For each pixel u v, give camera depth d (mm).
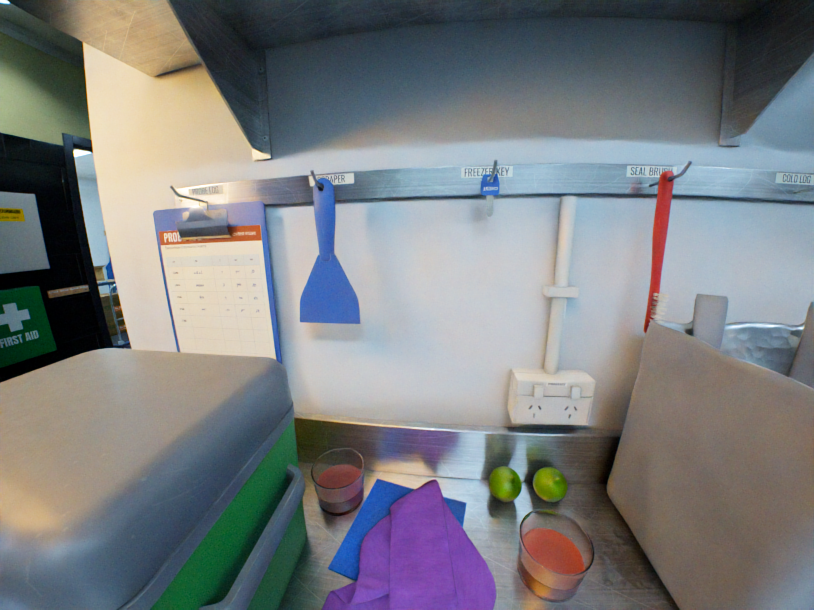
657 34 306
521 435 422
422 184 386
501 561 323
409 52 355
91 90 427
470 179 376
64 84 1539
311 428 475
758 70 268
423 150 383
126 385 244
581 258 386
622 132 341
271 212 434
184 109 414
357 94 377
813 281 340
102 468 145
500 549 338
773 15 244
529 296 409
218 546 188
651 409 323
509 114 357
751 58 273
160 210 443
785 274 345
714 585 208
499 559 326
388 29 351
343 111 384
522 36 332
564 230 363
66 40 1407
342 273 390
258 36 347
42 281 1529
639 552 312
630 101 331
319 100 385
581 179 356
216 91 401
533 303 410
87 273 1795
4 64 1237
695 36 298
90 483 133
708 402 247
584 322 406
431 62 354
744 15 270
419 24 341
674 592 249
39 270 1510
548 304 408
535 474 415
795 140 305
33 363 1474
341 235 427
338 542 353
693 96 316
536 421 411
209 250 445
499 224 392
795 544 157
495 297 416
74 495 124
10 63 1260
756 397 203
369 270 434
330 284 395
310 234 433
